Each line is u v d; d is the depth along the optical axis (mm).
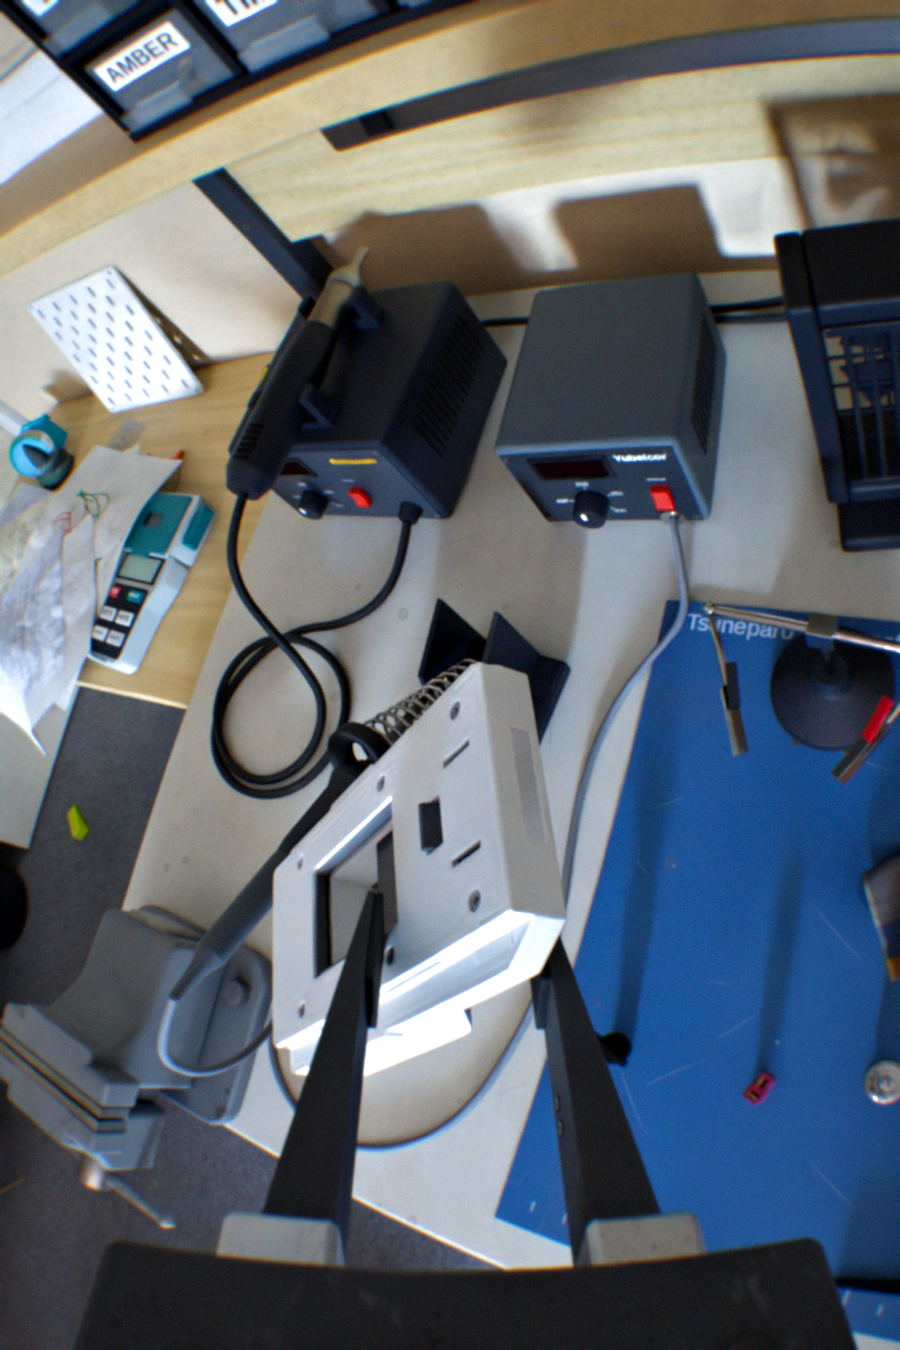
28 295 874
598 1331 77
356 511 632
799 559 470
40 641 881
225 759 618
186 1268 83
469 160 518
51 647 866
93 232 737
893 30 149
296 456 568
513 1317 79
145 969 499
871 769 408
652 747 473
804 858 409
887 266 299
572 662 519
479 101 219
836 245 315
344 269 558
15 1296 1623
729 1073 386
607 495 502
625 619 512
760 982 397
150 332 864
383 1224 1311
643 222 576
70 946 1930
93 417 1064
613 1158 123
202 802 625
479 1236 410
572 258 640
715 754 453
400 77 197
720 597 487
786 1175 351
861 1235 320
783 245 328
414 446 548
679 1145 382
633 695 492
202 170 250
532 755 190
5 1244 1699
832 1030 369
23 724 1016
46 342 981
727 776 446
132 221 712
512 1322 79
